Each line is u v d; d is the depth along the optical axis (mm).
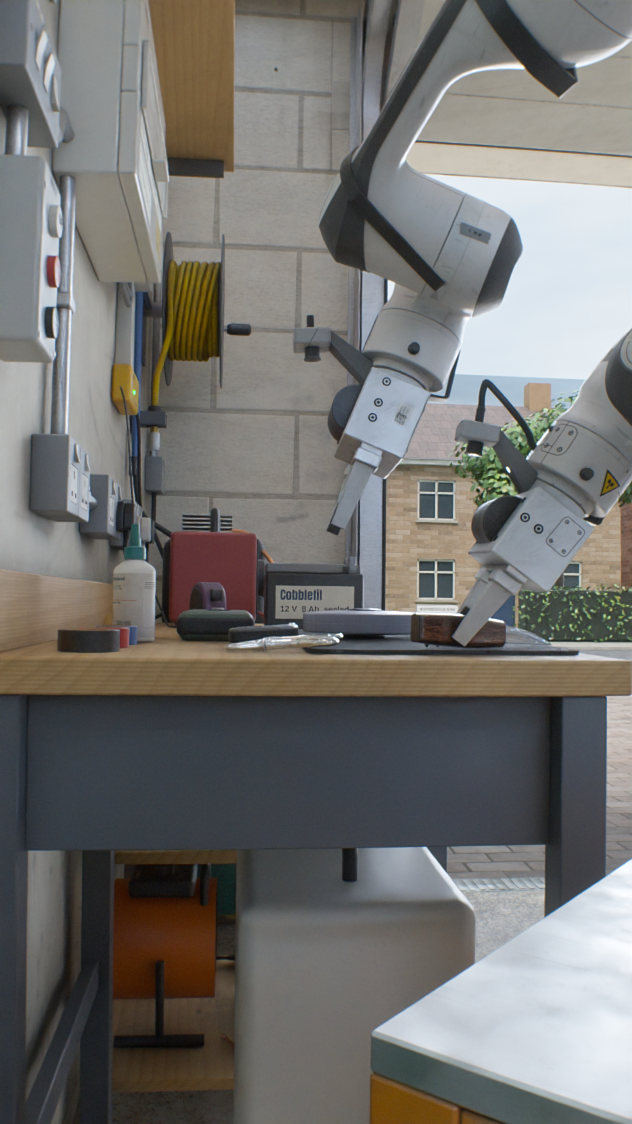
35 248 779
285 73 2442
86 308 1324
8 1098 688
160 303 2067
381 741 752
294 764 744
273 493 2387
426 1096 312
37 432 1017
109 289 1554
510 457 809
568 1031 327
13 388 902
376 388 822
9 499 896
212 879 1499
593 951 404
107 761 730
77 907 1325
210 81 1531
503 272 777
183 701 738
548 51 641
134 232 1238
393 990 833
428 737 755
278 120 2434
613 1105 276
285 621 1366
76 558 1284
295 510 2390
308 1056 823
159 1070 1303
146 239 1259
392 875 934
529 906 2483
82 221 1198
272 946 825
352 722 750
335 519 834
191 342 2017
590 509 805
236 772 739
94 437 1427
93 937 1240
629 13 615
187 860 1296
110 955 1249
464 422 804
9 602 772
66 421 1058
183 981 1398
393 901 853
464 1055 309
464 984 368
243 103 2428
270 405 2396
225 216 2408
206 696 740
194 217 2400
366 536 2295
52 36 1033
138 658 709
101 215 1179
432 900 857
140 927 1399
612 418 782
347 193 755
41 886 1070
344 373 2418
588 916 450
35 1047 1036
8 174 780
